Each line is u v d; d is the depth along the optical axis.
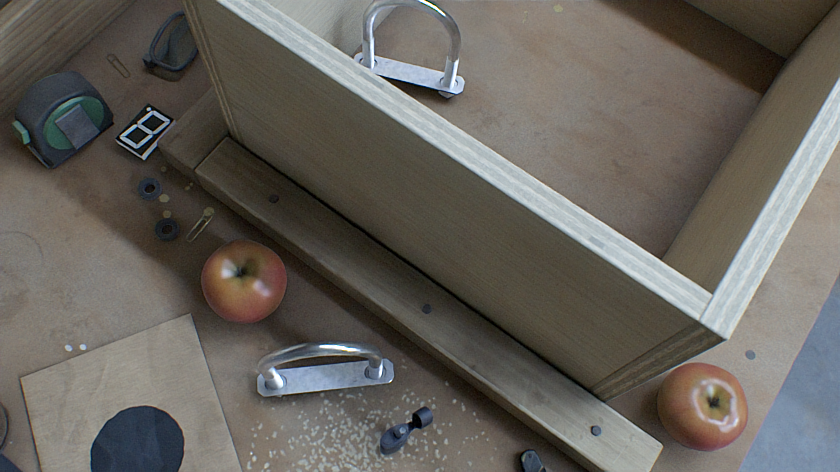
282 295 0.597
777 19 0.728
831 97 0.443
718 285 0.394
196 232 0.655
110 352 0.609
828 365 1.544
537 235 0.425
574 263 0.423
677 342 0.420
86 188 0.666
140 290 0.632
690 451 0.603
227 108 0.599
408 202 0.511
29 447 0.579
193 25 0.504
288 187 0.635
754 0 0.728
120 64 0.717
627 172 0.700
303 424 0.596
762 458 1.464
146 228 0.654
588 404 0.576
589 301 0.452
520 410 0.575
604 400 0.580
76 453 0.577
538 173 0.695
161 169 0.676
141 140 0.670
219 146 0.647
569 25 0.762
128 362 0.606
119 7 0.731
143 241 0.649
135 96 0.705
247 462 0.583
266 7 0.448
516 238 0.446
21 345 0.609
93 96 0.642
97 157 0.678
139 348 0.611
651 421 0.611
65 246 0.644
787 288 0.662
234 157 0.643
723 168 0.673
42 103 0.614
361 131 0.466
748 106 0.735
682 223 0.682
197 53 0.727
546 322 0.526
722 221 0.505
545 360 0.595
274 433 0.592
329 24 0.653
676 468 0.597
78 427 0.585
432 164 0.439
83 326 0.618
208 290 0.578
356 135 0.476
